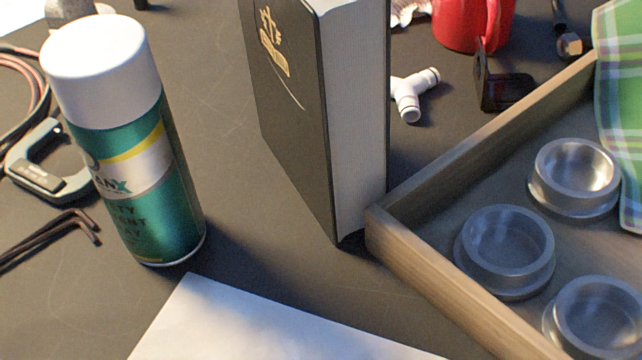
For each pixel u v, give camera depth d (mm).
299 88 431
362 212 503
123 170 422
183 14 720
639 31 563
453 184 519
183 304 481
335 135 430
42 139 585
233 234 522
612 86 577
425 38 672
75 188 541
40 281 500
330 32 372
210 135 595
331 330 461
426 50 660
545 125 574
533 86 615
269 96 510
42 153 591
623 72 571
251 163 571
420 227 512
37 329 473
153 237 475
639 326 430
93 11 699
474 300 419
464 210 521
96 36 389
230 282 493
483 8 608
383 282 488
